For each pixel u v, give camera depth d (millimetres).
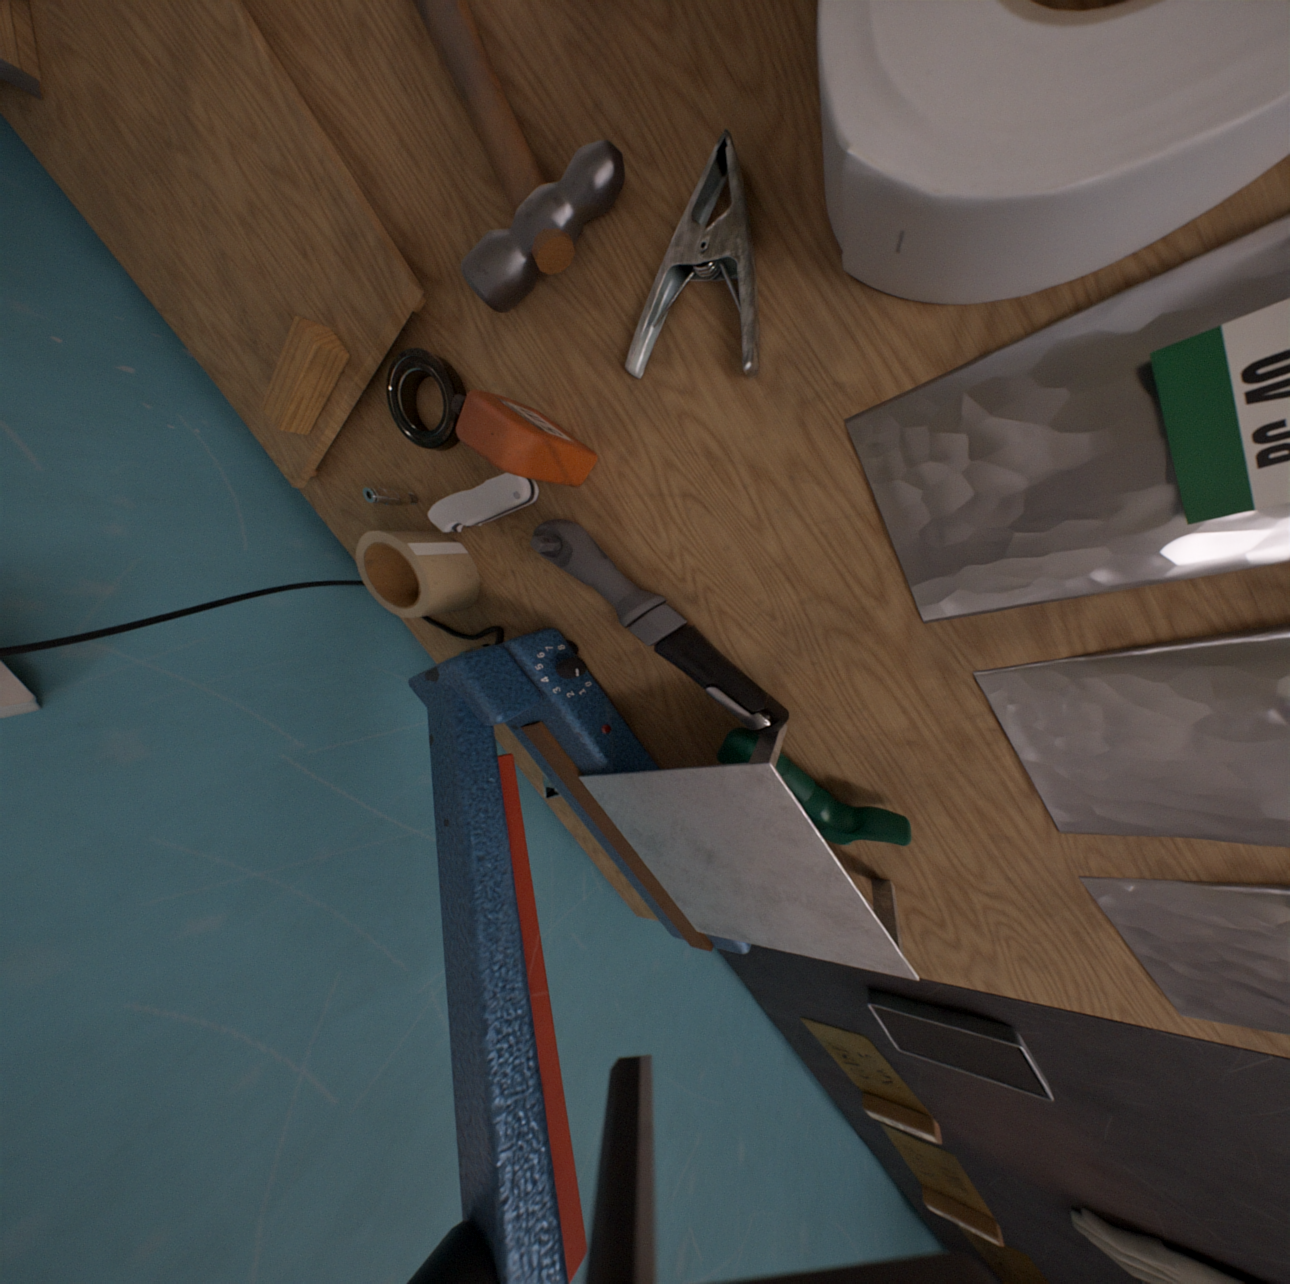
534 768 435
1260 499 120
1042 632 176
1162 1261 395
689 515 227
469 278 195
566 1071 367
